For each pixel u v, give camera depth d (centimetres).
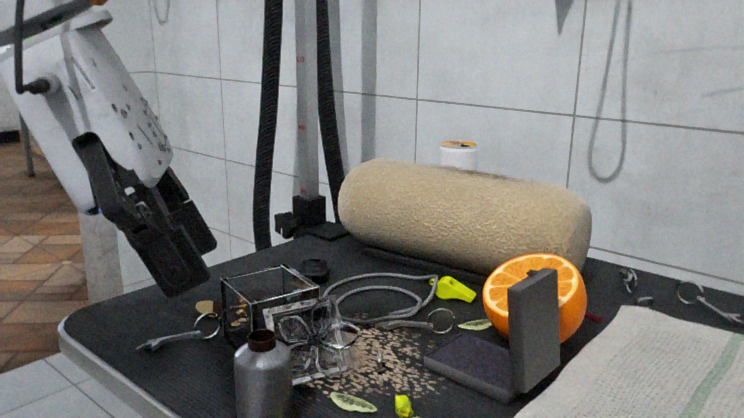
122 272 178.1
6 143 495.4
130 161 35.5
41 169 409.0
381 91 118.5
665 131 86.2
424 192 78.5
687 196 86.1
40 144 34.7
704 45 80.9
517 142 101.7
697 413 51.3
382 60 116.8
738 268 83.7
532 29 96.0
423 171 81.2
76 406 156.8
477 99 105.0
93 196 35.8
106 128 34.9
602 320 68.0
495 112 103.2
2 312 207.1
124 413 154.1
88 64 34.7
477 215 73.8
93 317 67.8
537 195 71.8
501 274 63.7
